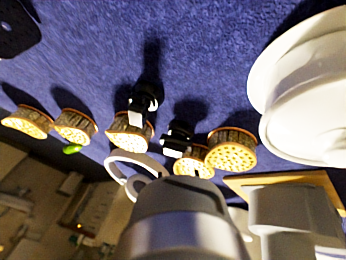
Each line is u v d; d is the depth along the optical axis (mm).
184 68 194
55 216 3289
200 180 134
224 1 134
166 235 74
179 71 199
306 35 132
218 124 253
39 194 3205
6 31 171
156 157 395
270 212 303
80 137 335
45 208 3216
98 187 3012
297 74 117
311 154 134
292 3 127
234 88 197
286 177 297
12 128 2393
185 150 251
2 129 2533
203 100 224
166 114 266
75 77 255
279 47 142
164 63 195
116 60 211
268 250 295
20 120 341
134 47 190
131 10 160
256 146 264
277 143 144
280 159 279
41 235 3095
